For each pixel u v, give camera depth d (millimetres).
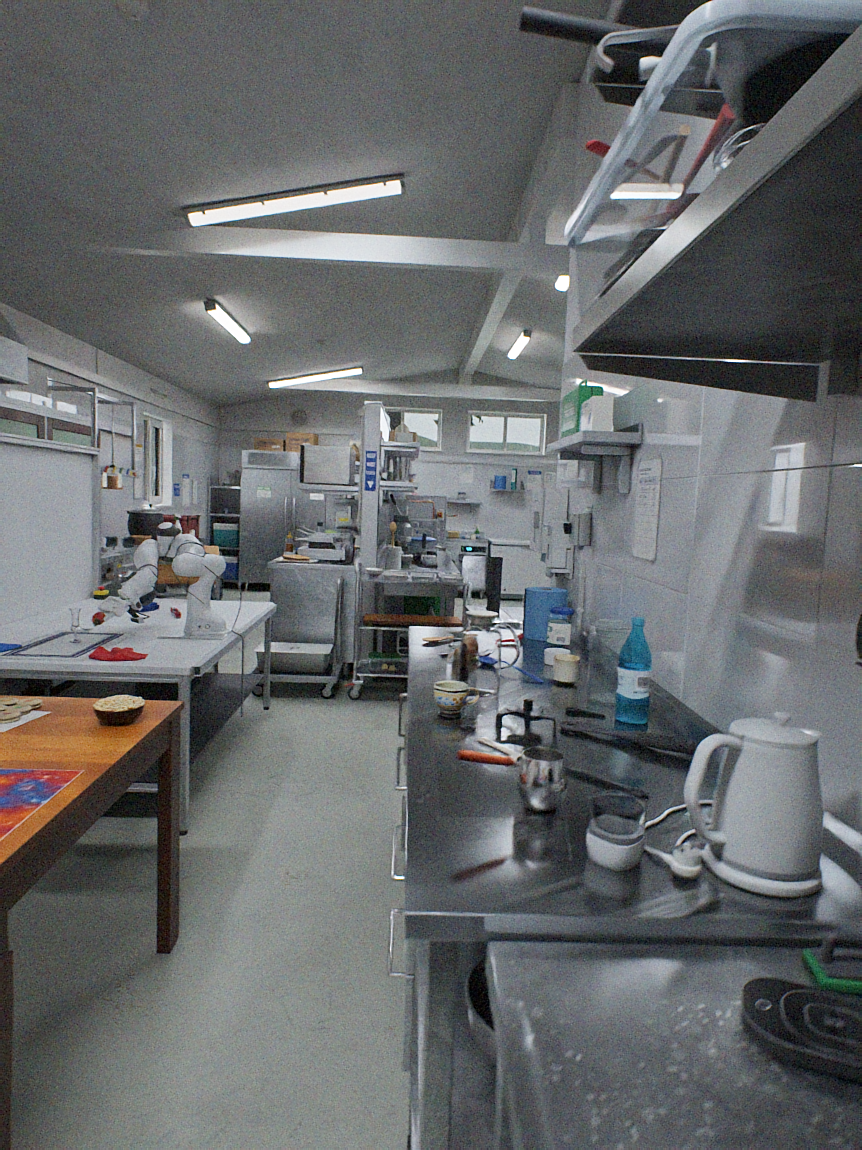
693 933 997
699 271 806
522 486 11442
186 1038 1941
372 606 5676
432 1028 1009
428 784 1426
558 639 2798
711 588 1772
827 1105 728
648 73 850
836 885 1100
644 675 1862
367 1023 2024
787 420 1442
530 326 8075
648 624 2223
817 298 887
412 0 2789
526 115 3811
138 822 3184
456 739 1702
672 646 2017
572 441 2476
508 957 943
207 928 2433
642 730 1830
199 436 10261
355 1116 1719
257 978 2193
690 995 884
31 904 2530
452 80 3374
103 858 2863
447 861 1124
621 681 1885
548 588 3063
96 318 5980
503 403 11381
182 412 9307
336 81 3233
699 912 1011
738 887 1082
